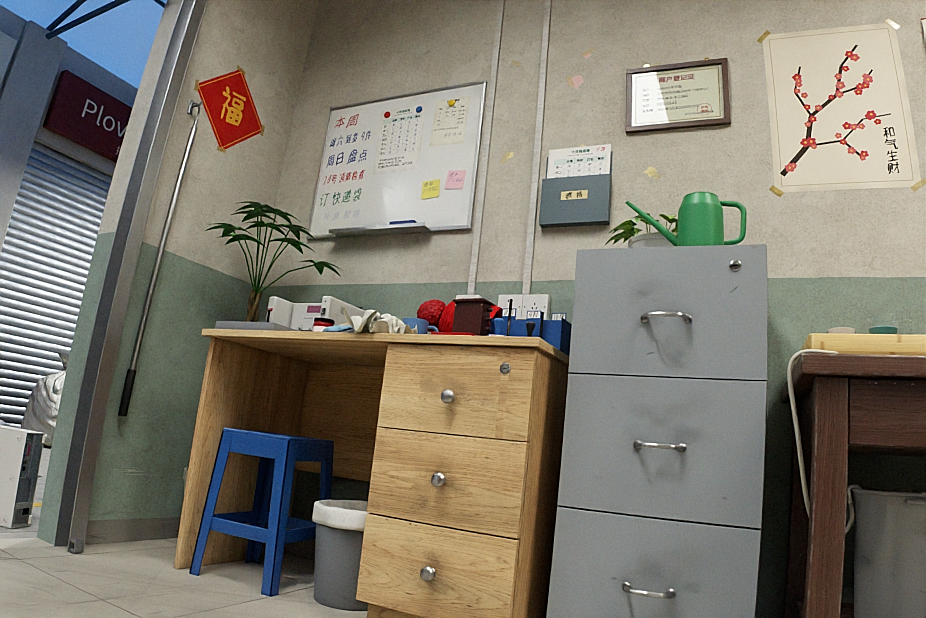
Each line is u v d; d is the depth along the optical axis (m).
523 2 2.320
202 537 1.718
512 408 1.381
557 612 1.308
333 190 2.487
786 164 1.743
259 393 2.051
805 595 1.036
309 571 1.950
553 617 1.309
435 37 2.472
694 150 1.882
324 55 2.743
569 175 2.041
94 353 1.867
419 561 1.387
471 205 2.175
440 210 2.232
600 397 1.387
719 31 1.935
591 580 1.295
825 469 1.046
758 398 1.238
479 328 1.666
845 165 1.665
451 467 1.410
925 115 1.589
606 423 1.367
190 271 2.229
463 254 2.159
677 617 1.200
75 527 1.711
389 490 1.465
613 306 1.425
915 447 1.005
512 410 1.380
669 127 1.920
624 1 2.123
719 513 1.217
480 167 2.217
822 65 1.757
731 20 1.925
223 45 2.336
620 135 2.006
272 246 2.579
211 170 2.310
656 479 1.290
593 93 2.088
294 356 2.154
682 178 1.878
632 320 1.398
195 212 2.245
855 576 1.197
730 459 1.234
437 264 2.196
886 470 1.446
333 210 2.460
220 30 2.317
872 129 1.650
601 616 1.266
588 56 2.132
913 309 1.503
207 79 2.271
